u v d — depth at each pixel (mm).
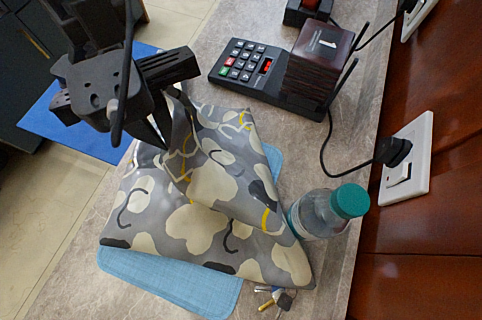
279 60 514
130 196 396
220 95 521
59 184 1350
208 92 524
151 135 278
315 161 465
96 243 399
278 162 460
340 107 515
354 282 329
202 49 573
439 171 258
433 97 315
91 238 402
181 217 380
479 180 196
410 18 427
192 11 1928
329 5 553
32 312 360
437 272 204
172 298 368
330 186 446
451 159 247
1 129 1130
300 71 411
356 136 452
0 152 1357
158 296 371
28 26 1091
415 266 231
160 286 374
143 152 436
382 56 470
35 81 1203
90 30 181
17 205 1300
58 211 1291
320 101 459
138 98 153
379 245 302
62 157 1414
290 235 332
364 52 580
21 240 1231
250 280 382
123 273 380
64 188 1341
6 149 1427
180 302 366
